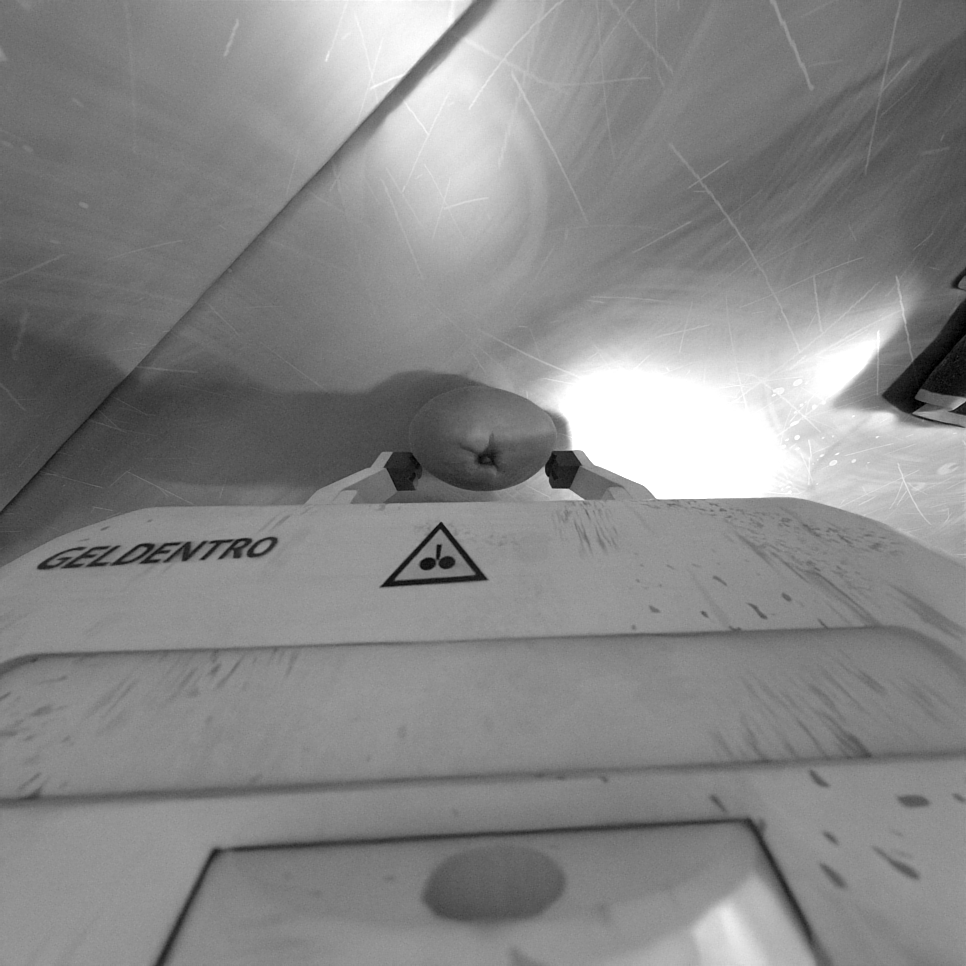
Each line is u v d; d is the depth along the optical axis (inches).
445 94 2.66
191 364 4.00
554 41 2.51
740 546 2.08
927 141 2.99
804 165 3.06
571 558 1.97
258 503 5.63
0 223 1.97
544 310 3.79
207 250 2.98
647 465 5.50
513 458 3.10
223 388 4.22
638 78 2.65
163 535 2.14
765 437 5.23
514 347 4.06
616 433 5.02
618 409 4.74
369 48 2.22
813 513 2.42
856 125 2.90
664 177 3.07
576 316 3.85
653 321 3.94
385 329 3.84
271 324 3.74
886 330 4.16
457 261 3.43
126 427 4.53
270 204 2.91
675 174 3.06
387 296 3.61
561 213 3.21
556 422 4.83
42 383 3.33
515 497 5.86
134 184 2.18
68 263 2.40
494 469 3.20
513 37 2.49
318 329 3.80
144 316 3.27
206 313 3.63
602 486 3.54
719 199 3.20
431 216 3.17
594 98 2.71
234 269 3.38
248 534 2.15
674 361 4.29
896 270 3.70
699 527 2.26
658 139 2.90
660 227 3.32
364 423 4.68
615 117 2.79
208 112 2.05
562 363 4.23
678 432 5.07
